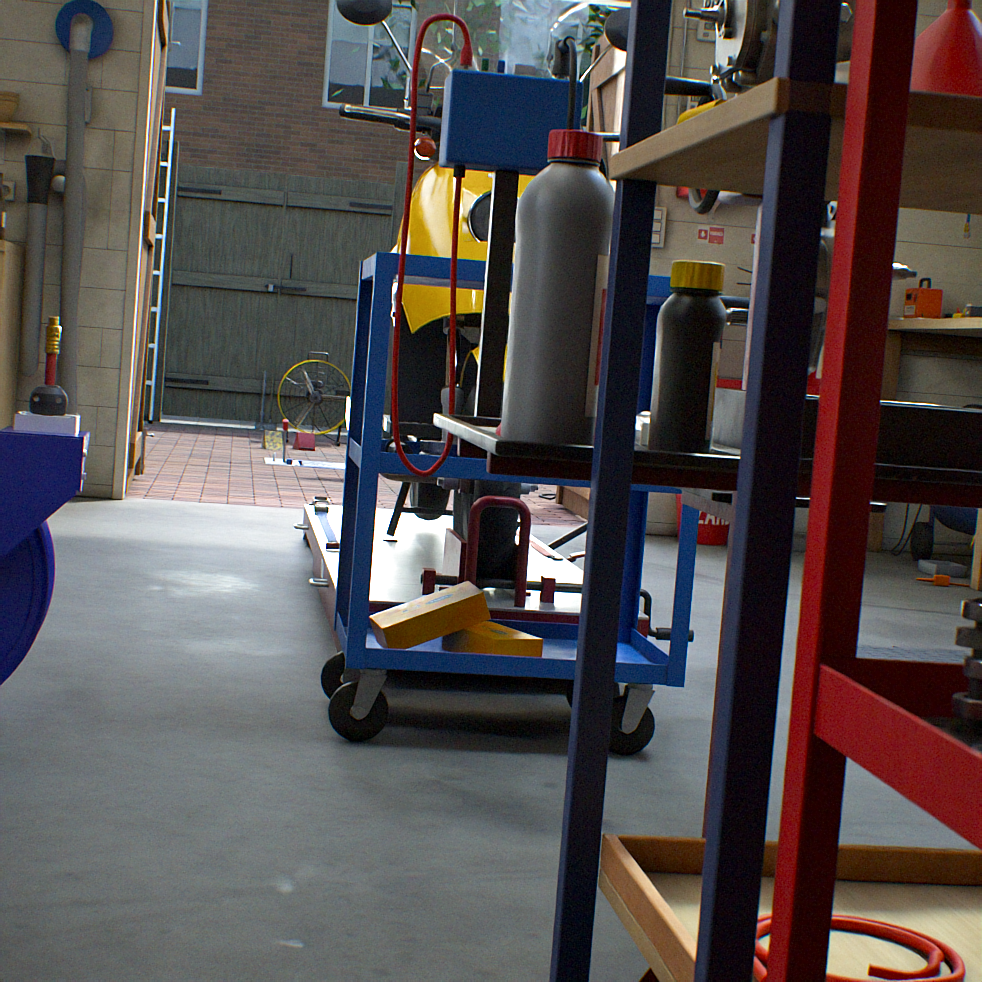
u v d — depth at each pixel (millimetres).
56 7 6893
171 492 7561
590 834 1354
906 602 5759
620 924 2224
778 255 932
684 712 3625
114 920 2089
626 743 3178
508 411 1448
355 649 3057
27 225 6701
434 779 2895
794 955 924
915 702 918
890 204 898
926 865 1379
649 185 1319
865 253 899
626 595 3537
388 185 13120
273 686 3556
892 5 890
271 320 13095
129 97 6954
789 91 926
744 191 1340
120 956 1972
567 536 5463
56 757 2842
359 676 3138
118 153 6965
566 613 3650
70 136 6709
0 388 6503
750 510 941
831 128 967
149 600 4541
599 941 2152
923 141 989
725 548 7046
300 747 3046
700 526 7112
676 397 1423
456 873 2385
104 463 7055
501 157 1843
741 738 951
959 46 1019
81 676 3504
